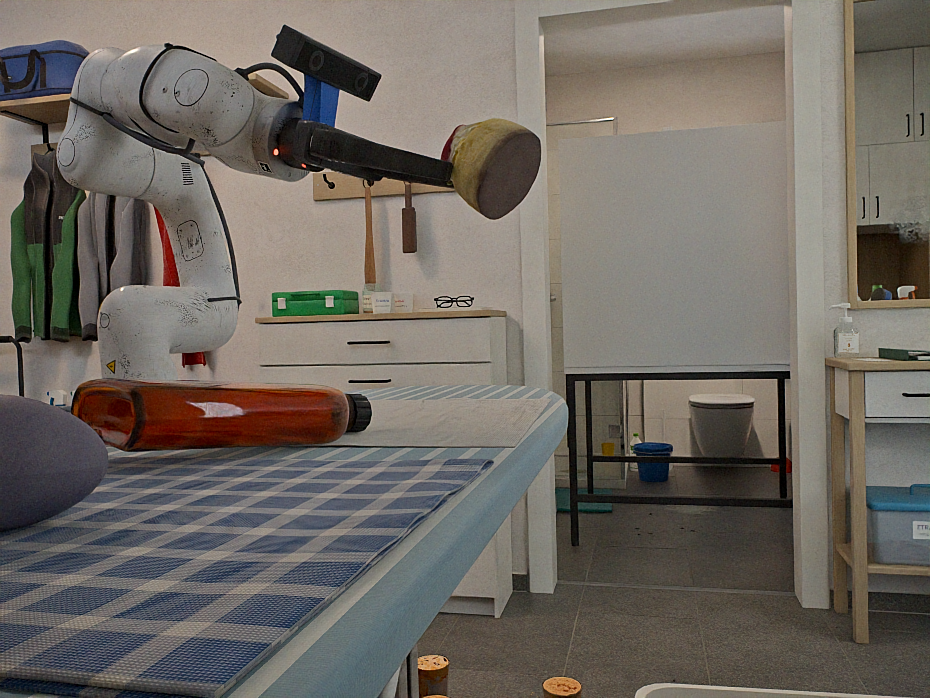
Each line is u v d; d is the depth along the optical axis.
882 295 2.398
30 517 0.327
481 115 2.690
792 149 2.476
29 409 0.330
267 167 0.741
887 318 2.410
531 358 2.663
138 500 0.390
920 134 2.361
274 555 0.287
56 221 2.984
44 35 3.094
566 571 2.902
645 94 5.077
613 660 2.132
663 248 3.090
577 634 2.315
